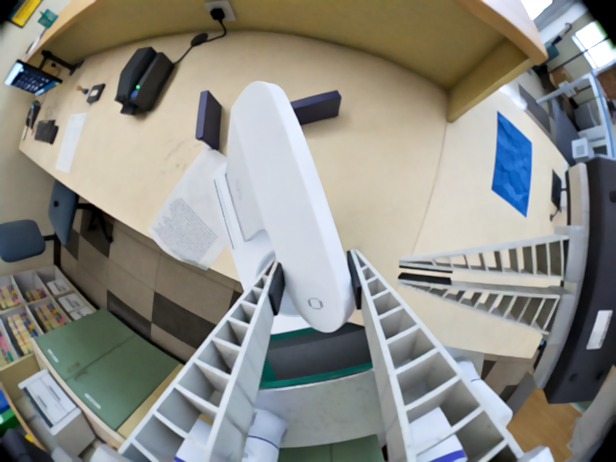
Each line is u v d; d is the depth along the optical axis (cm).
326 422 55.0
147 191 48.0
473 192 42.7
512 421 91.4
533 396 86.7
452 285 9.3
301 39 42.5
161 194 47.7
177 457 26.1
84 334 88.0
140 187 48.1
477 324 44.8
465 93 32.6
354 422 54.4
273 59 43.5
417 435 29.1
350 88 43.0
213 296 126.6
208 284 126.3
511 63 15.7
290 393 54.6
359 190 44.8
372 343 5.8
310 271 8.9
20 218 77.1
